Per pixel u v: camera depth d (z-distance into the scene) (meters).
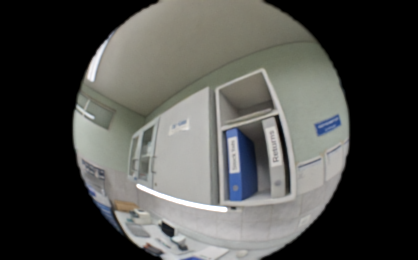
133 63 0.981
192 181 0.492
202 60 1.124
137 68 1.072
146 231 0.545
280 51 0.796
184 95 1.454
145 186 0.739
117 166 1.369
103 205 0.535
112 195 1.040
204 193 0.435
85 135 0.866
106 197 0.833
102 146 1.199
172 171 0.594
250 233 0.482
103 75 0.919
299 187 0.448
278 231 0.375
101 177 0.901
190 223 0.766
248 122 0.480
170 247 0.398
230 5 0.467
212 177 0.464
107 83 1.102
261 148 0.675
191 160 0.538
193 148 0.555
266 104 0.744
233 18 0.626
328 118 0.424
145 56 0.945
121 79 1.149
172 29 0.713
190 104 0.692
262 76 0.544
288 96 0.670
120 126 1.610
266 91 0.655
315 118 0.504
